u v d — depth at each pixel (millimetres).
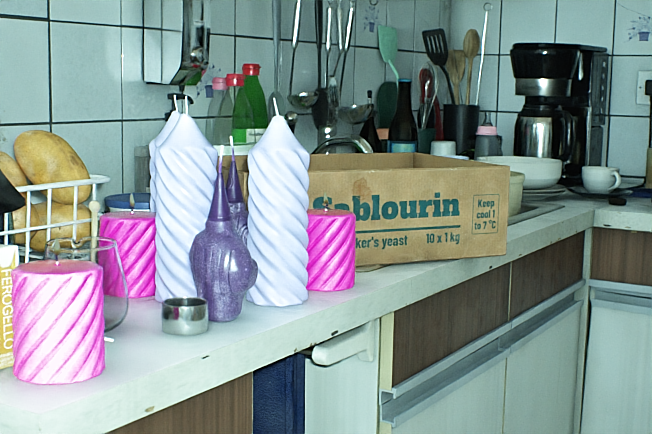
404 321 1231
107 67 1529
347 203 1215
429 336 1304
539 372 1750
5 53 1352
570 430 1972
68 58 1456
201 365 834
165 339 881
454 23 2648
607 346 1934
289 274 1013
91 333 755
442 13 2604
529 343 1683
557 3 2490
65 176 1094
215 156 1015
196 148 989
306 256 1033
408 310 1238
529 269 1646
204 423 880
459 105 2530
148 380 774
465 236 1303
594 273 1932
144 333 900
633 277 1891
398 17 2382
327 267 1094
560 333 1843
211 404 887
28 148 1107
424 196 1265
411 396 1307
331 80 2068
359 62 2233
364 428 1242
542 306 1709
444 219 1284
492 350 1566
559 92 2214
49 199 1055
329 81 2060
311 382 1278
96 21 1499
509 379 1608
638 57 2396
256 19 1866
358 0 2203
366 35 2250
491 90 2613
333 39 2123
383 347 1215
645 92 2365
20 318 742
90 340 754
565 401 1918
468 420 1461
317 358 1118
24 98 1389
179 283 1005
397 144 2167
